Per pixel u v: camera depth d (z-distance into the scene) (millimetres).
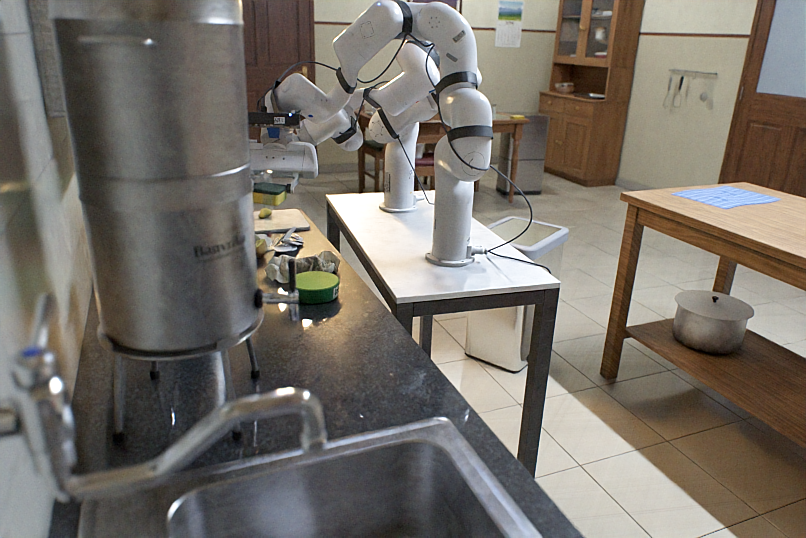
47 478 463
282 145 1404
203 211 755
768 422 2035
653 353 2941
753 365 2377
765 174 4727
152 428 895
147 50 667
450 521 861
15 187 745
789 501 2014
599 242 4518
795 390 2213
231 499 802
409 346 1154
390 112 1620
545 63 6917
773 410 2088
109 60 666
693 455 2224
